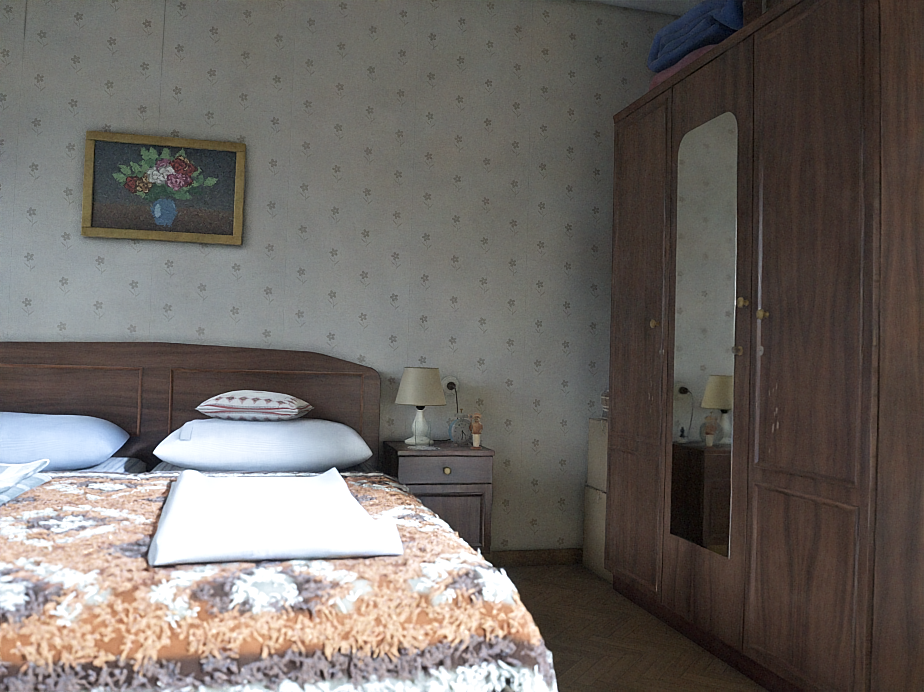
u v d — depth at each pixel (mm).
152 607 1261
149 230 3124
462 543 1750
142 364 3077
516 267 3524
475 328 3472
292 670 1281
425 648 1336
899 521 1798
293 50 3298
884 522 1787
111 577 1328
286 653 1275
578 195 3604
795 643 2006
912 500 1808
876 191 1801
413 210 3413
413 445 3181
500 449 3490
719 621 2348
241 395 2811
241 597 1314
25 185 3033
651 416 2818
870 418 1788
